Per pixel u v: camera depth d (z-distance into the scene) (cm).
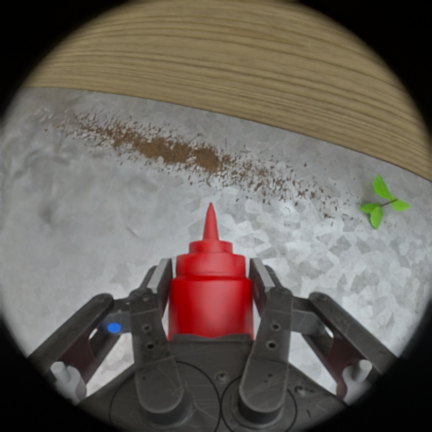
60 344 6.6
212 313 10.4
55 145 21.8
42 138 22.4
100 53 18.3
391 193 17.8
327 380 13.4
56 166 20.8
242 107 19.8
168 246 17.4
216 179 19.2
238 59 15.2
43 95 25.3
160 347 6.4
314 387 5.4
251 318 11.6
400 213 17.1
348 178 18.5
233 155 19.9
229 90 18.4
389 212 17.2
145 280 12.0
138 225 18.1
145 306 9.0
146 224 18.1
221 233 17.5
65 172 20.5
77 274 17.0
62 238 18.1
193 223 17.9
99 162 20.6
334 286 15.6
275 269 16.3
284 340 6.6
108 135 21.5
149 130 21.3
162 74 19.0
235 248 17.0
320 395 5.1
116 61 18.9
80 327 7.6
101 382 14.1
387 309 14.7
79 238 18.0
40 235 18.4
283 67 14.6
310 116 17.9
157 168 19.9
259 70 15.5
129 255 17.3
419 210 17.1
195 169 19.5
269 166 19.3
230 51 14.8
